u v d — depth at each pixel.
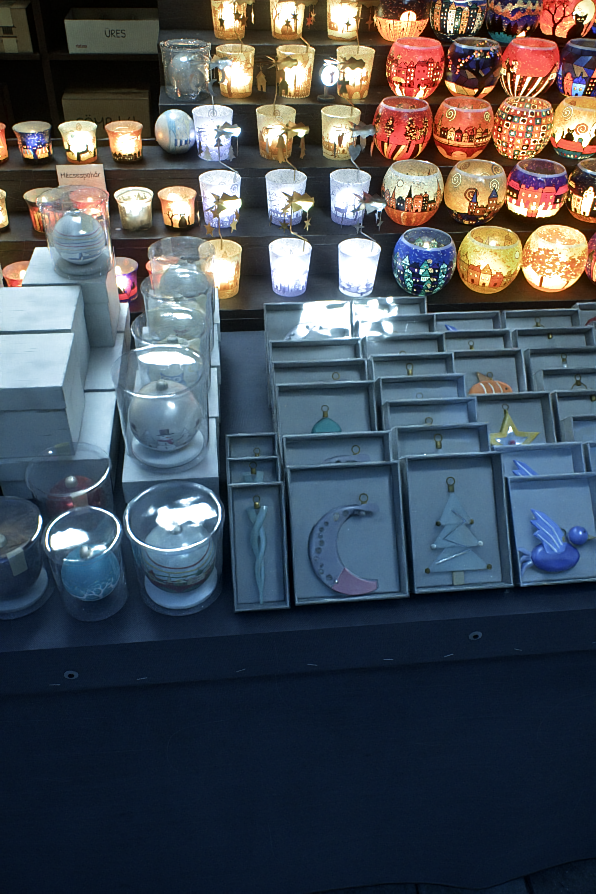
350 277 1.234
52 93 2.894
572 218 1.362
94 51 2.810
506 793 1.107
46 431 0.851
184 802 1.029
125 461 0.817
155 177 1.299
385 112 1.305
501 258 1.220
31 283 0.985
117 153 1.291
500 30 1.446
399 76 1.366
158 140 1.313
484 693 0.930
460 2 1.395
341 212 1.291
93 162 1.304
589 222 1.349
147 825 1.060
